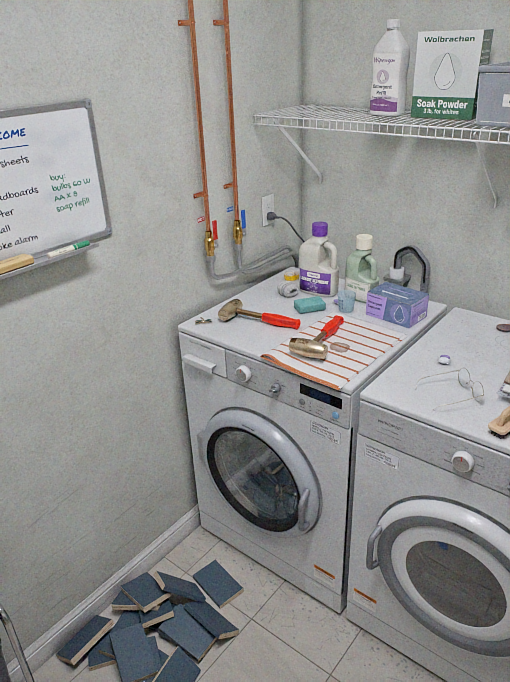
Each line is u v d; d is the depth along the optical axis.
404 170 2.037
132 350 1.844
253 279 2.255
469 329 1.832
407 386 1.552
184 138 1.767
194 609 1.976
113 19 1.465
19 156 1.363
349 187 2.204
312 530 1.914
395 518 1.578
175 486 2.230
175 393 2.073
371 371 1.629
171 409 2.081
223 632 1.906
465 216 1.965
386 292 1.902
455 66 1.633
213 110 1.831
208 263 2.018
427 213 2.047
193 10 1.609
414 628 1.785
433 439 1.437
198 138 1.813
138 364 1.883
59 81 1.398
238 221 2.018
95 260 1.631
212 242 1.930
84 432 1.780
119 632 1.891
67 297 1.591
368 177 2.137
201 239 1.955
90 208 1.560
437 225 2.042
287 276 2.234
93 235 1.587
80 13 1.392
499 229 1.911
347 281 2.050
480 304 2.059
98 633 1.927
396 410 1.478
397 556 1.643
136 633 1.898
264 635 1.971
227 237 2.060
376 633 1.923
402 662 1.871
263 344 1.788
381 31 1.894
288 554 2.062
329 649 1.919
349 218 2.260
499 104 1.517
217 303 2.120
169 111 1.692
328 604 2.031
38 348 1.563
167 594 1.997
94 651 1.917
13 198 1.380
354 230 2.267
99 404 1.796
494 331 1.815
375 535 1.618
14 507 1.648
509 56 1.691
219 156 1.911
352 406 1.586
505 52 1.694
